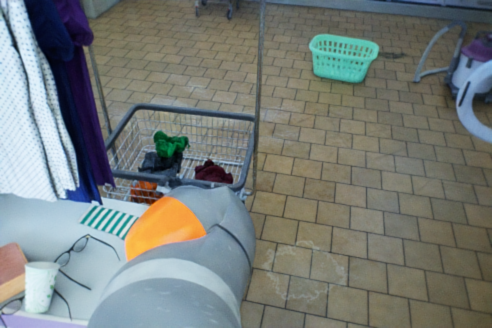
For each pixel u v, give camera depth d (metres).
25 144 0.891
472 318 1.996
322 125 3.290
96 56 4.212
